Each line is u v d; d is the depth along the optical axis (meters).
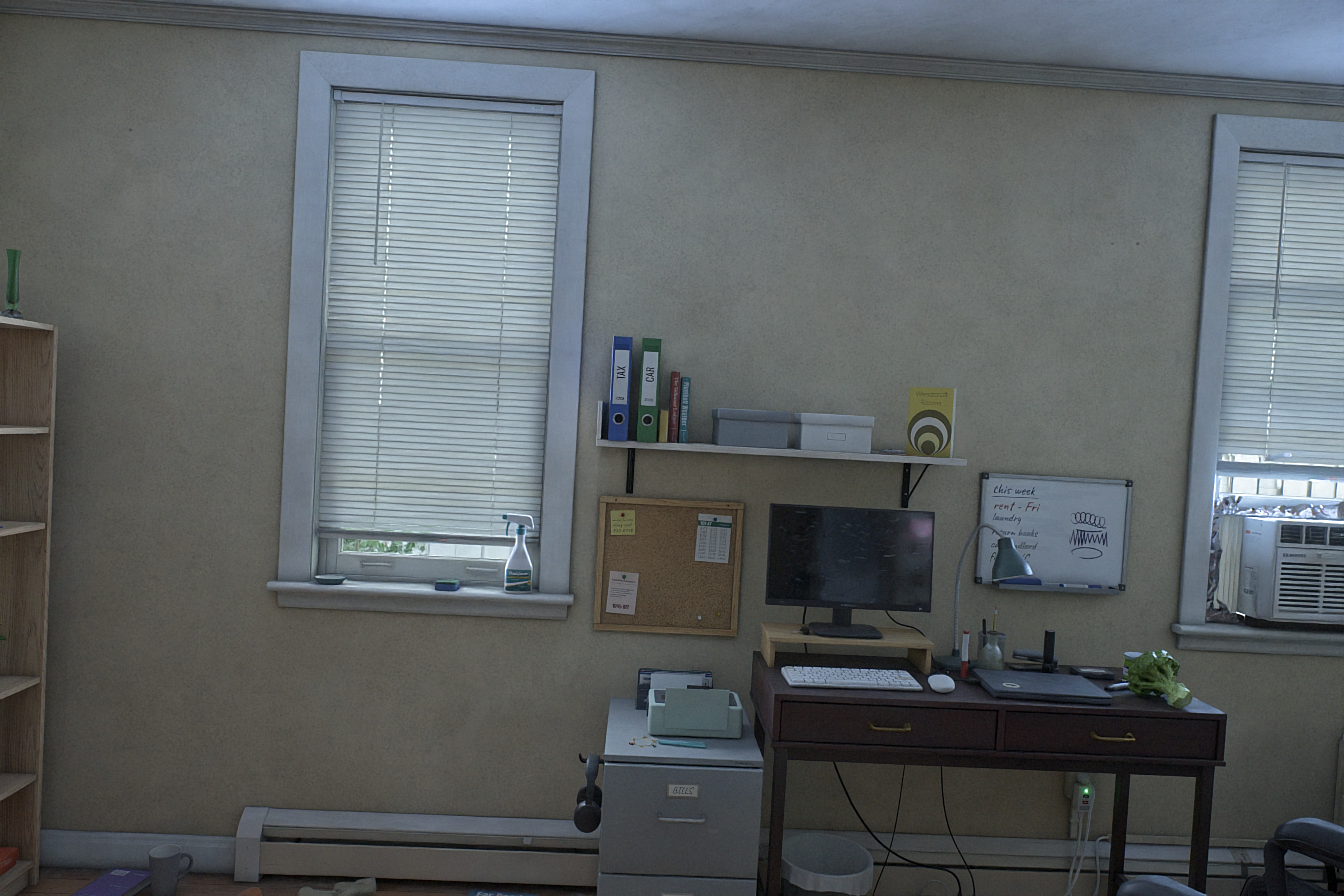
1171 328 2.922
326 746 2.873
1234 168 2.897
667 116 2.847
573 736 2.899
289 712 2.866
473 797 2.894
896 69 2.853
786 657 2.761
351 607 2.847
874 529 2.707
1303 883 2.679
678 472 2.884
